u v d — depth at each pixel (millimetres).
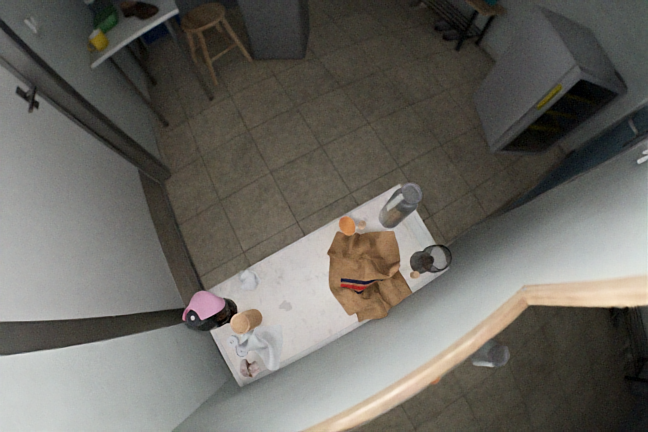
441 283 660
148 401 496
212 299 582
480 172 1476
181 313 881
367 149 1506
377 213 787
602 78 666
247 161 1499
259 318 695
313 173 1478
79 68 745
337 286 736
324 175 1475
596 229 280
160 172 1393
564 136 1205
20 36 356
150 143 1358
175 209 1447
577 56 683
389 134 1526
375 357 430
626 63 704
